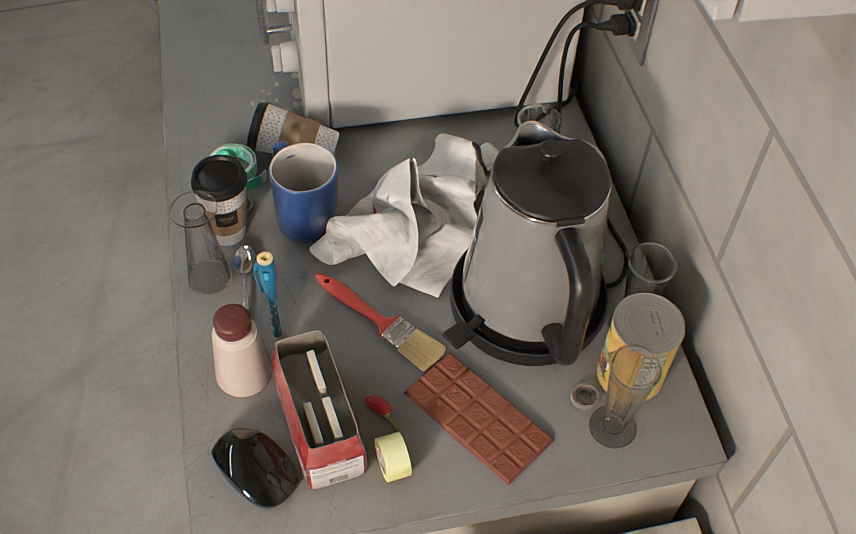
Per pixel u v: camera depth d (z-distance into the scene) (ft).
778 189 2.876
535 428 3.375
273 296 3.368
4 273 7.360
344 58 3.883
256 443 3.205
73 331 7.064
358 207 3.881
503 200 3.108
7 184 7.911
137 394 6.769
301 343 3.349
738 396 3.353
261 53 4.540
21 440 6.512
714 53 3.148
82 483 6.344
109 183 7.943
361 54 3.884
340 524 3.168
